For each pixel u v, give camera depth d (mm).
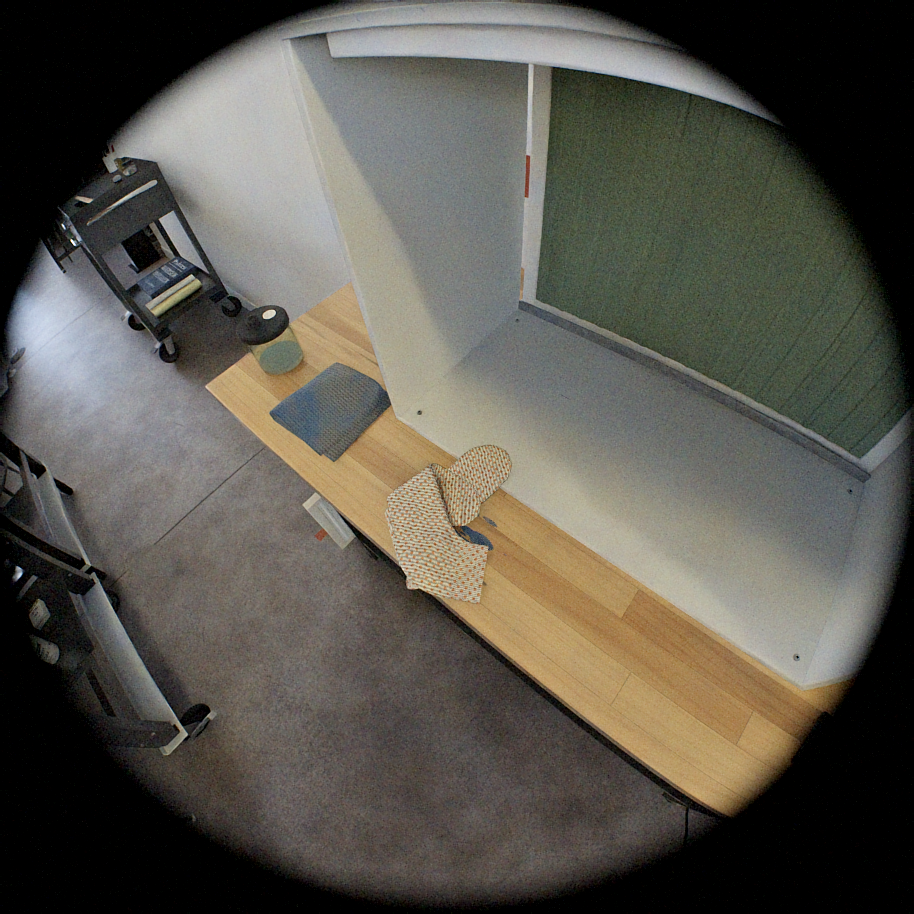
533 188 541
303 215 1219
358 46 228
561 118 447
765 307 445
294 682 1220
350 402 629
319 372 689
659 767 353
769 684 380
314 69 260
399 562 475
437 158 400
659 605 440
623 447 544
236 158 1228
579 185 496
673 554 459
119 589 1425
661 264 501
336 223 360
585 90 406
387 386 552
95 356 2258
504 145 464
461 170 435
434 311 536
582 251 567
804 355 448
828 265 363
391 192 381
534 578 470
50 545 1169
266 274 1773
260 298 2064
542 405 594
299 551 1465
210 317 2323
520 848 934
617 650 419
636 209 472
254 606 1364
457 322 592
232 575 1432
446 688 1184
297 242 1370
